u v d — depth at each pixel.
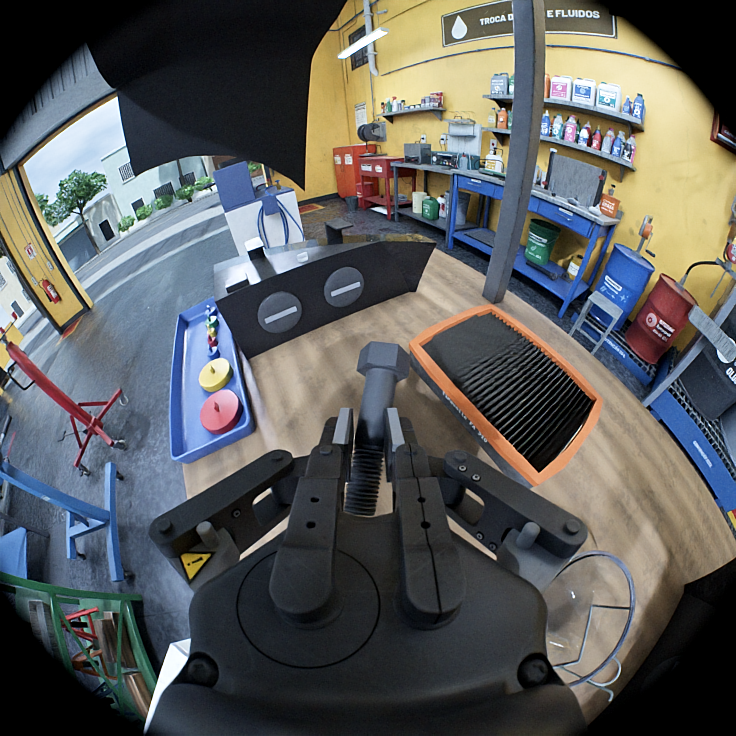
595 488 0.238
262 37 0.173
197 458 0.310
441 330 0.337
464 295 0.537
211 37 0.125
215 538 0.052
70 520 0.621
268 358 0.448
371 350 0.145
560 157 1.134
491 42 0.868
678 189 0.553
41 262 1.717
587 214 1.043
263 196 1.347
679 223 0.682
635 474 0.230
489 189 1.650
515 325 0.332
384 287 0.509
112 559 0.562
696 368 0.673
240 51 0.190
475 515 0.079
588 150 0.937
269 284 0.377
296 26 0.165
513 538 0.055
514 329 0.337
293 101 0.354
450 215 2.281
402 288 0.537
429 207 2.567
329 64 2.379
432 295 0.541
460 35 0.982
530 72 0.151
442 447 0.317
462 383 0.293
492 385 0.272
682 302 0.735
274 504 0.085
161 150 0.283
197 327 0.536
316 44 0.228
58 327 2.554
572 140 1.011
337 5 0.124
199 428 0.350
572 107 0.826
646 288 1.189
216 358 0.452
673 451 0.225
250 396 0.393
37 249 1.529
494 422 0.268
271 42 0.194
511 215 0.361
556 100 0.847
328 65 2.390
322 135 3.488
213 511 0.057
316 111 3.067
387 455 0.105
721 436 0.495
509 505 0.060
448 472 0.083
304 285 0.413
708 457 0.535
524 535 0.051
